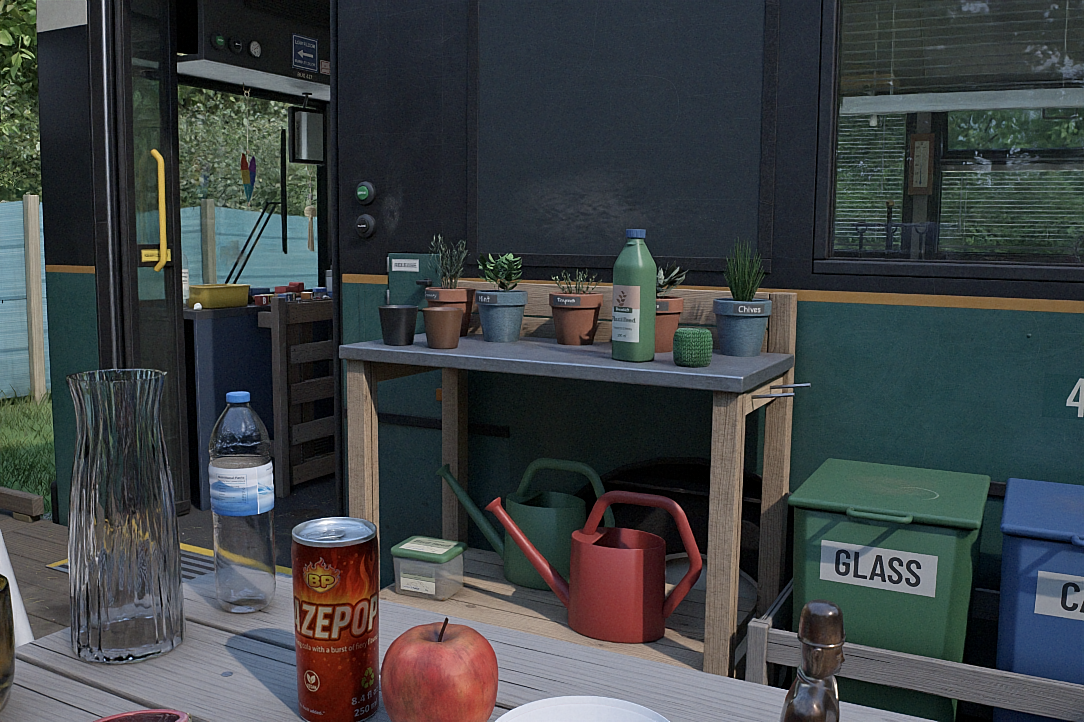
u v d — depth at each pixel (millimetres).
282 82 3870
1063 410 1915
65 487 3424
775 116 2119
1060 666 1569
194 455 3873
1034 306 1920
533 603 2176
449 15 2480
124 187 3207
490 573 2368
